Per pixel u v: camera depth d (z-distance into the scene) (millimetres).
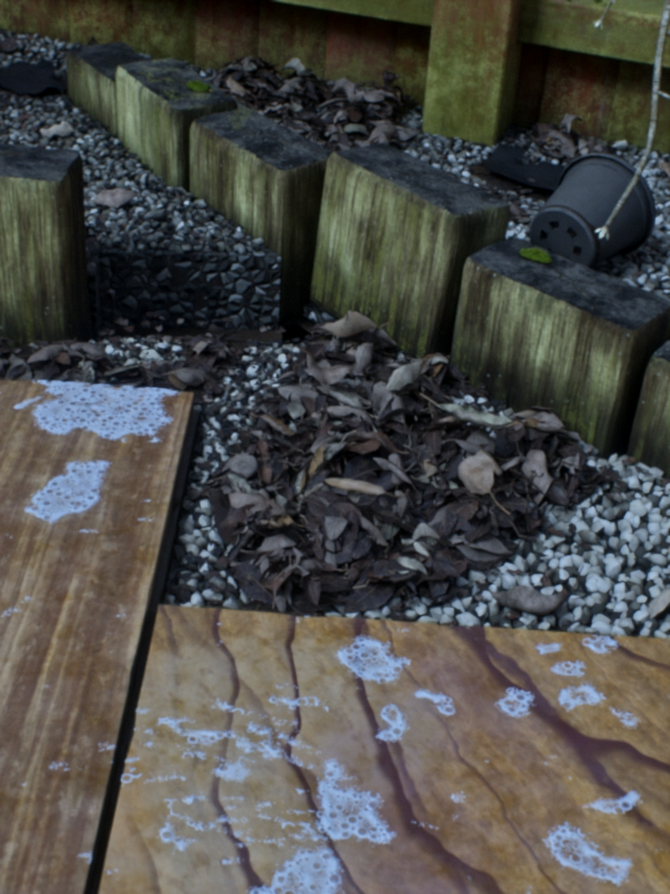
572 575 1087
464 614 1035
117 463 1136
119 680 921
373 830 828
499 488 1121
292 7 1817
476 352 1308
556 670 959
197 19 1870
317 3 1746
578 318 1206
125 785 845
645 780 877
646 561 1106
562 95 1746
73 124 1678
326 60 1834
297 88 1770
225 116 1506
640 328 1184
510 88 1718
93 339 1431
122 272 1425
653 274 1427
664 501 1177
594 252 1367
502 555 1093
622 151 1720
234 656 950
